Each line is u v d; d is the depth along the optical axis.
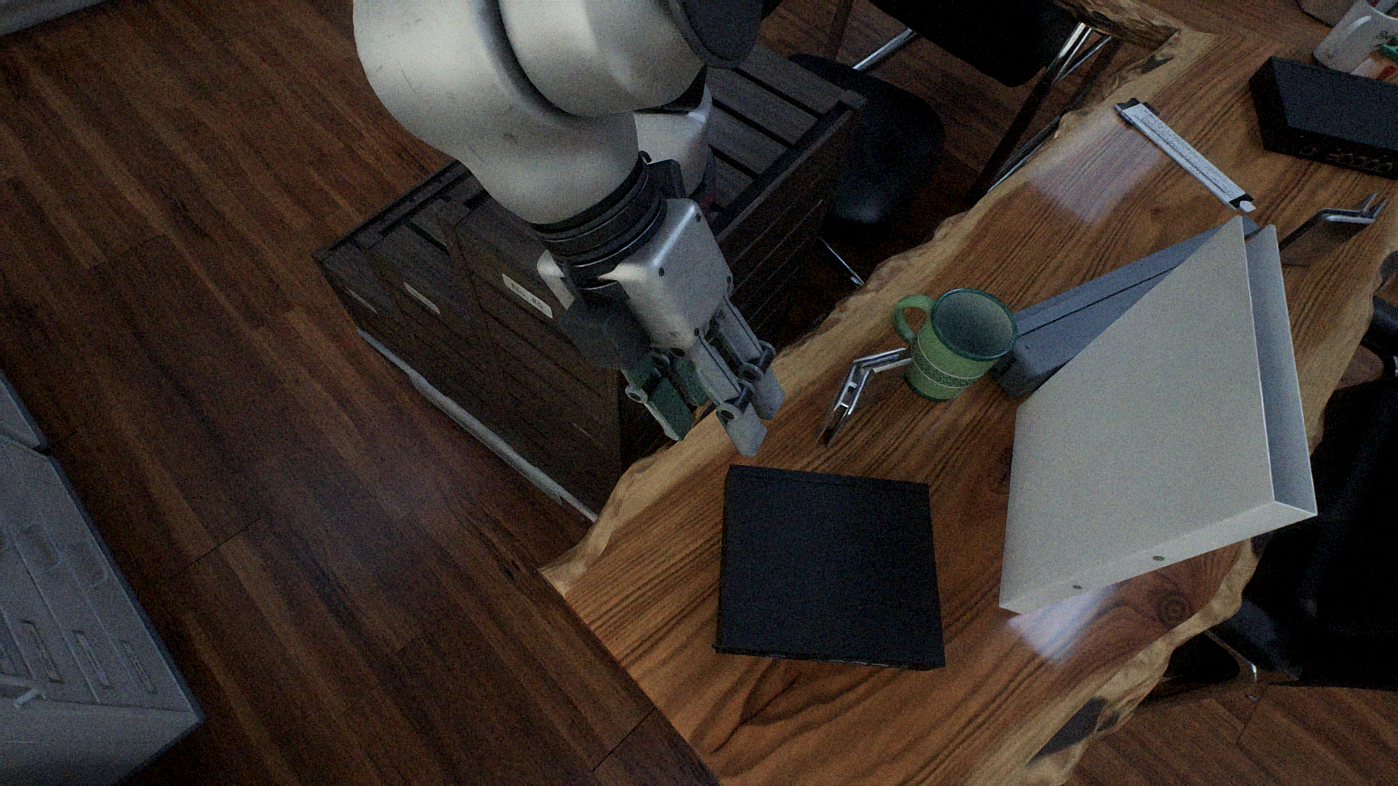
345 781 1.194
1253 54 1.147
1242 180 0.991
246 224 1.753
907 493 0.663
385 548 1.391
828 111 0.851
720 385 0.371
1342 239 0.867
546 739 1.250
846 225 1.341
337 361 1.586
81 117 1.882
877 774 0.584
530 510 1.453
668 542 0.667
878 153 1.406
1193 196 0.966
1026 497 0.678
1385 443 0.889
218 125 1.909
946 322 0.755
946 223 0.909
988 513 0.708
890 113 1.466
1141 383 0.544
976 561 0.683
